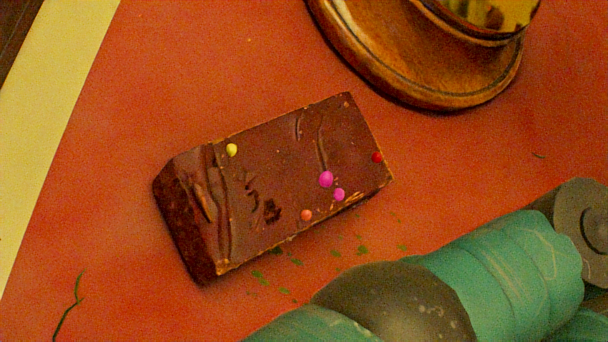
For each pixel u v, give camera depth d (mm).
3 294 227
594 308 104
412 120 336
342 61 325
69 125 255
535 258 82
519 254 81
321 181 266
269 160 259
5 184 238
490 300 76
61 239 242
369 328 69
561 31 418
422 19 305
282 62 309
